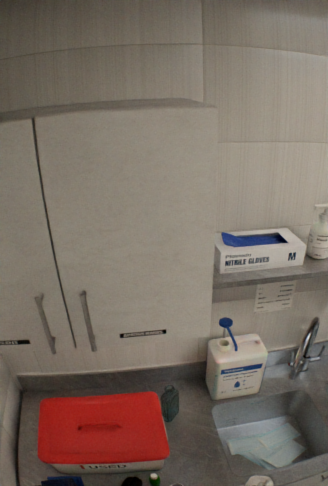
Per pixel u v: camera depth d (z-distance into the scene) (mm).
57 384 1357
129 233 742
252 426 1392
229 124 973
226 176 1049
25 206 680
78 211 702
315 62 906
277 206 1122
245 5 800
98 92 881
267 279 980
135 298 823
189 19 810
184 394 1363
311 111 982
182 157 680
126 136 645
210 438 1155
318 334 1454
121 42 822
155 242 760
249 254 986
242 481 957
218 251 994
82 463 907
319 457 1005
